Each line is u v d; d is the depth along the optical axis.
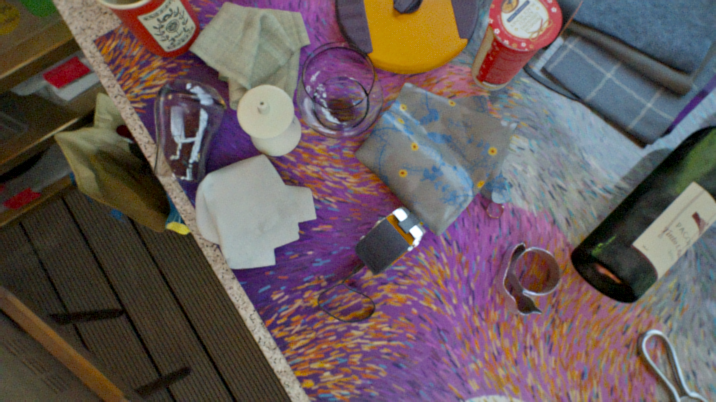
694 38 0.505
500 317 0.478
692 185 0.429
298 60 0.534
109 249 1.428
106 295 1.401
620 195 0.503
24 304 0.926
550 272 0.486
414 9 0.525
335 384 0.466
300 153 0.514
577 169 0.509
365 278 0.487
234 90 0.511
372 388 0.465
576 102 0.525
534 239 0.494
